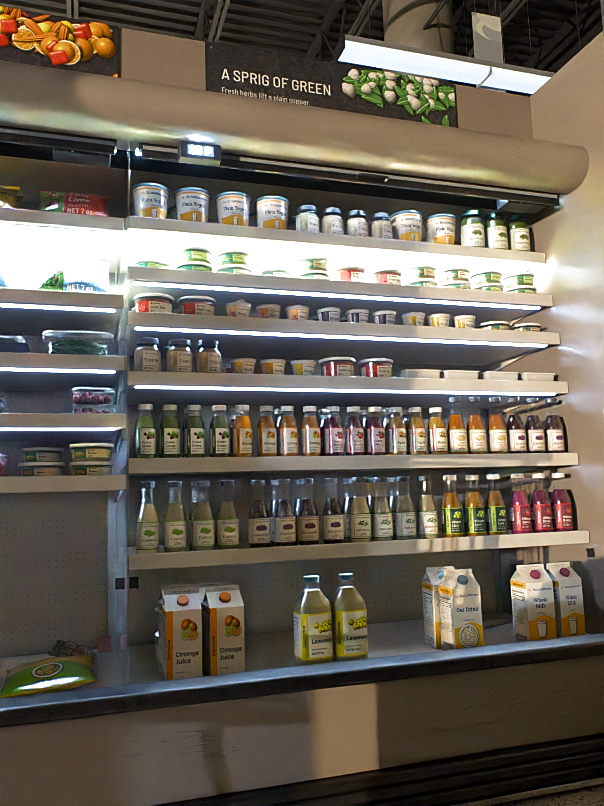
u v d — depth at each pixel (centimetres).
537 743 186.3
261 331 213.3
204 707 161.6
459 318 239.6
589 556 227.5
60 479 183.3
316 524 205.8
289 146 205.1
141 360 201.2
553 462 232.9
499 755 179.6
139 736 156.5
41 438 226.3
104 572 234.9
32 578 227.9
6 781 147.5
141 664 207.0
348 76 240.5
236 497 251.9
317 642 191.9
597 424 228.1
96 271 207.5
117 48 216.7
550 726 187.9
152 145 200.8
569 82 243.0
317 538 205.5
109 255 231.8
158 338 223.4
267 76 231.1
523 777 180.9
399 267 256.4
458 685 181.5
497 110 259.0
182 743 159.1
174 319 205.0
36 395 235.9
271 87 231.0
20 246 221.3
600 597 226.0
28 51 208.1
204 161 201.1
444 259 246.3
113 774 153.9
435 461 219.6
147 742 156.9
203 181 232.1
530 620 213.4
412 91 247.7
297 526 212.1
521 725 185.4
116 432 214.6
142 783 155.4
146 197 215.4
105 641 225.5
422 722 177.1
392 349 251.6
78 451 189.7
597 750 189.2
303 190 241.3
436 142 215.8
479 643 206.6
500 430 231.2
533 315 261.1
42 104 182.4
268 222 227.4
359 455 212.4
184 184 233.9
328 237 228.7
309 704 169.1
